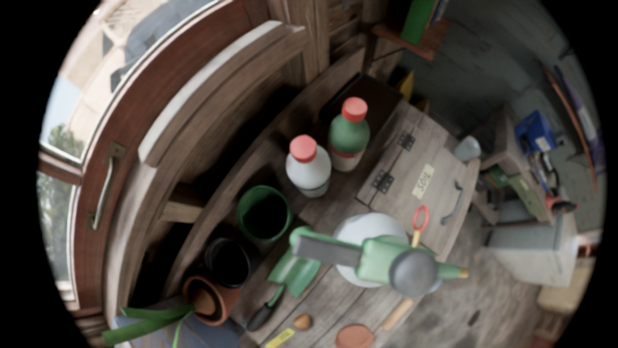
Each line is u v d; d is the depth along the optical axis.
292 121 0.349
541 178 0.407
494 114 0.697
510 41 0.284
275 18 0.167
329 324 0.326
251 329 0.295
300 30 0.173
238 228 0.392
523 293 0.823
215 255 0.307
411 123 0.425
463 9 0.353
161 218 0.189
